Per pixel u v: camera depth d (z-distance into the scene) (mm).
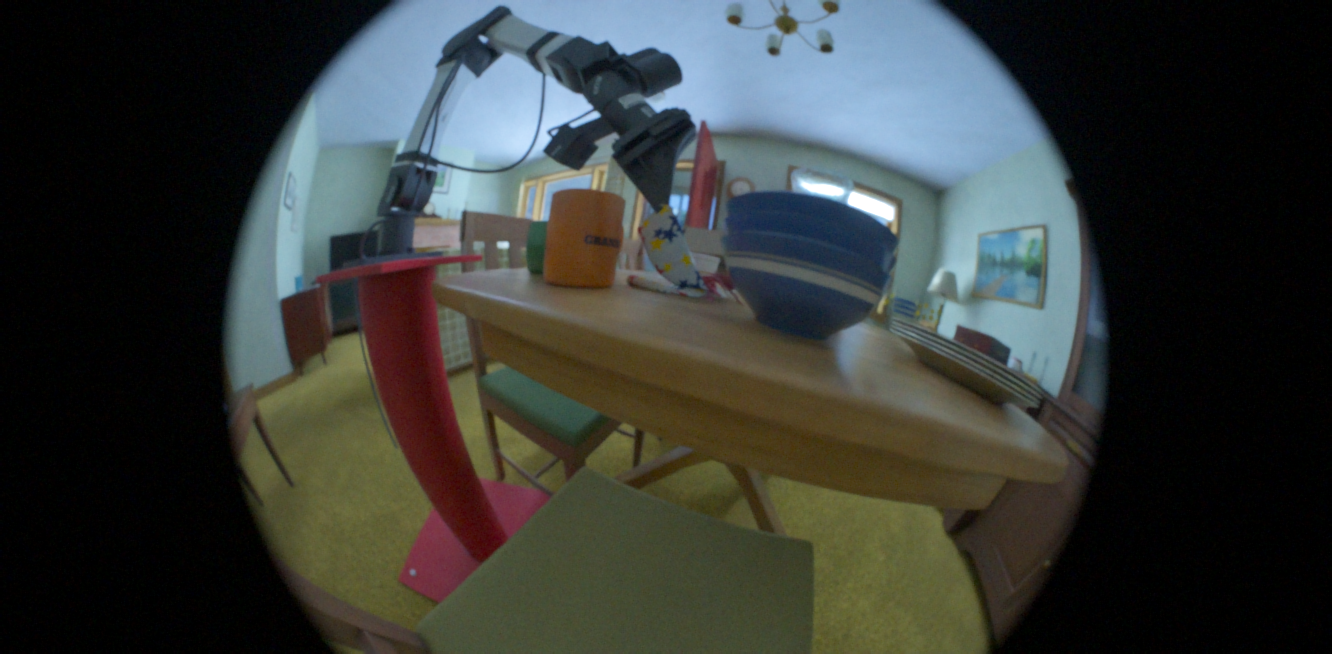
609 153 2557
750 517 776
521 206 3439
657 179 244
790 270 129
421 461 281
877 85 541
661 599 193
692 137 225
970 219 786
